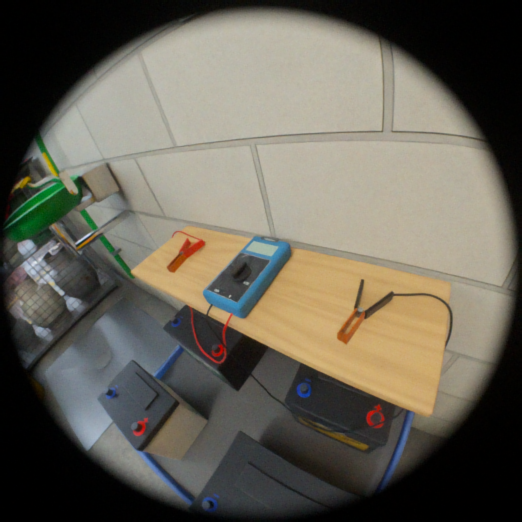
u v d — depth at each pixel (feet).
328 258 1.327
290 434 1.772
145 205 2.359
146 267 1.694
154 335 4.527
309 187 1.158
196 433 1.865
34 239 4.540
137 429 1.394
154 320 4.838
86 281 5.334
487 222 0.776
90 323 5.228
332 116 0.869
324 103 0.851
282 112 0.968
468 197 0.770
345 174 1.008
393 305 1.004
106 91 1.465
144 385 1.667
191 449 1.820
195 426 1.830
